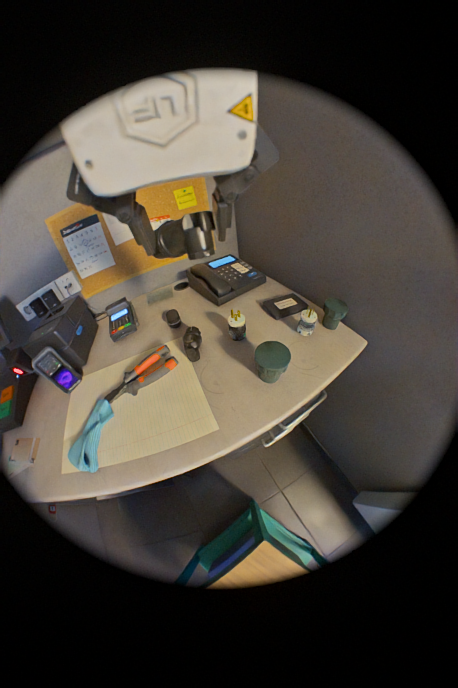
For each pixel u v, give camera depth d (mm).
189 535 418
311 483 534
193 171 65
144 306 539
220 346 353
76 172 53
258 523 256
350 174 177
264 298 467
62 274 431
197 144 51
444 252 97
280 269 518
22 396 253
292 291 478
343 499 420
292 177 292
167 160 56
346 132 125
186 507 532
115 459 189
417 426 184
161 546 364
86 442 192
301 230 364
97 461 177
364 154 130
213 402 259
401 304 201
